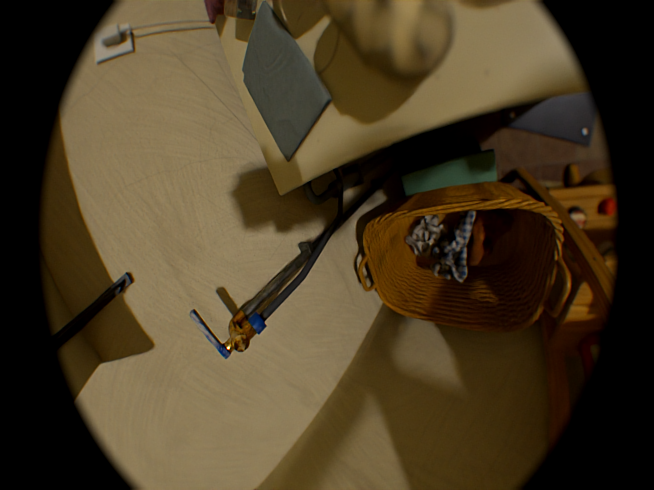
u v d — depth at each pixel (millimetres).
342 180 462
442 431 249
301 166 221
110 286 134
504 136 454
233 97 299
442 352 423
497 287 350
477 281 416
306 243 397
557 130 257
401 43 54
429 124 102
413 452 243
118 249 152
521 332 289
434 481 165
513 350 275
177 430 169
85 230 107
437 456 208
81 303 92
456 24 54
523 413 151
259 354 330
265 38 136
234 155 311
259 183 353
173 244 226
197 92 240
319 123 168
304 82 140
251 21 140
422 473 193
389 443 288
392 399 388
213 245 281
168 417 165
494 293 351
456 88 77
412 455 238
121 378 121
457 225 419
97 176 119
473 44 55
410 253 637
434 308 460
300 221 432
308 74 133
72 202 86
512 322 260
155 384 166
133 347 152
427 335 502
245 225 330
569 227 156
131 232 171
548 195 255
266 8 113
